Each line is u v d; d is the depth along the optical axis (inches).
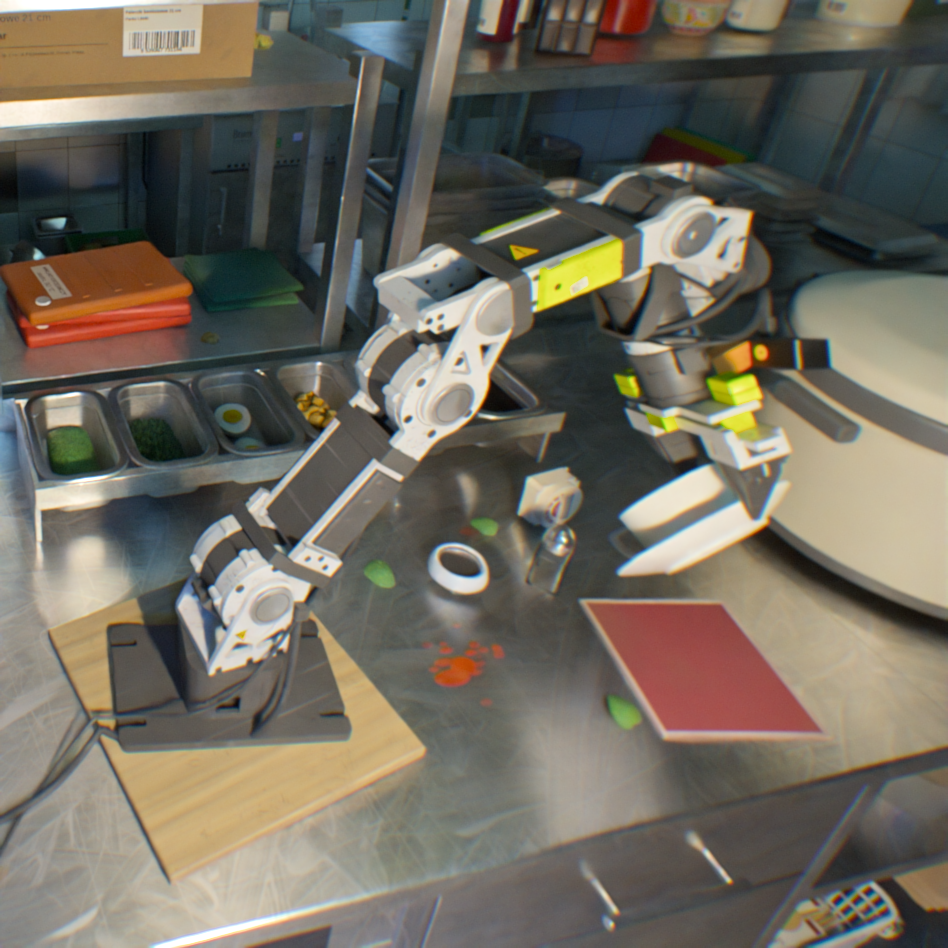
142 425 44.46
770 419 39.44
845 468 35.88
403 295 26.32
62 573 37.99
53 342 49.80
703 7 50.07
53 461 41.29
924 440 33.22
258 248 60.04
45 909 26.27
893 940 49.69
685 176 62.04
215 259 57.58
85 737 31.19
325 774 29.44
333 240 47.22
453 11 39.44
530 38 50.99
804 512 37.75
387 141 106.92
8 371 47.80
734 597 36.78
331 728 30.51
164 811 28.35
